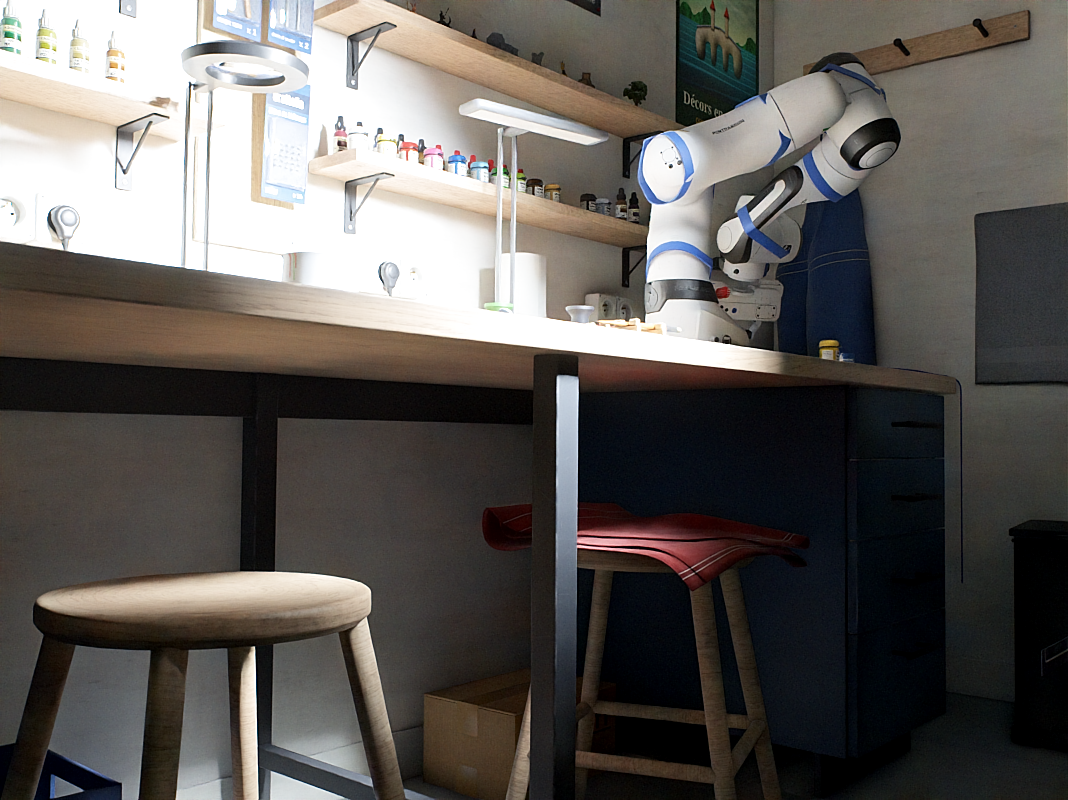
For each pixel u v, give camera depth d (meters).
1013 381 2.526
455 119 2.073
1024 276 2.518
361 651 1.049
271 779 1.718
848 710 1.817
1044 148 2.560
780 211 2.058
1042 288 2.482
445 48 1.925
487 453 2.124
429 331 1.042
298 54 1.779
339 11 1.764
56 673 1.031
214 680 1.651
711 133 1.769
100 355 1.332
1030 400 2.561
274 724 1.732
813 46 2.974
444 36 1.874
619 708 1.774
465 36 1.913
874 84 1.827
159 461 1.588
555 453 1.235
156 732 0.881
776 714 1.903
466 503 2.076
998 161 2.631
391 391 1.857
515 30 2.211
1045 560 2.181
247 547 1.640
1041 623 2.182
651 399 2.107
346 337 1.066
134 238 1.564
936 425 1.986
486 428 2.123
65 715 1.474
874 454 1.878
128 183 1.553
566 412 1.247
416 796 1.399
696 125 1.792
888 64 2.809
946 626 2.675
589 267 2.385
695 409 2.038
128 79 1.562
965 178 2.683
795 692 1.880
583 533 1.635
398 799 1.049
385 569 1.917
